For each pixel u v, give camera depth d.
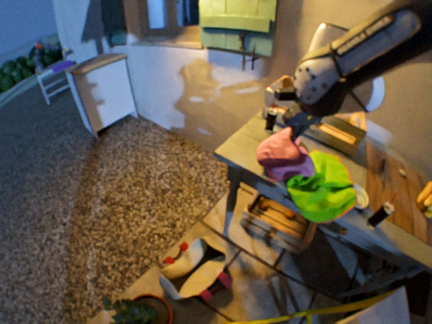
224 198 1.337
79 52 2.757
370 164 0.543
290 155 0.475
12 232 0.927
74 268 0.860
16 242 0.872
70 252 0.943
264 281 0.864
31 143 1.935
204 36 1.008
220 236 1.115
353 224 0.379
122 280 0.861
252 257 0.993
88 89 1.573
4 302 0.425
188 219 1.211
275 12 0.669
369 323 0.155
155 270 0.931
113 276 0.872
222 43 0.965
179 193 1.378
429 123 0.401
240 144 0.648
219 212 1.249
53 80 4.744
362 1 0.391
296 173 0.494
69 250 0.953
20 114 2.873
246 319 0.697
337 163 0.521
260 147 0.551
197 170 1.554
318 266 0.877
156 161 1.641
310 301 0.716
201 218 1.220
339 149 0.597
